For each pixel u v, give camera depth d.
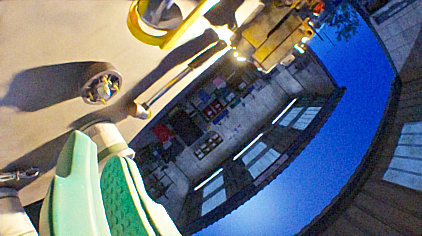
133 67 0.173
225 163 5.990
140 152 4.022
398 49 0.690
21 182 0.064
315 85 3.881
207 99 3.560
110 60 0.130
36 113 0.073
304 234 1.002
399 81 0.884
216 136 6.077
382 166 0.777
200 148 6.229
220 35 0.282
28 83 0.050
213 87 5.051
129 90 0.208
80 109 0.138
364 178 0.912
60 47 0.065
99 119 0.188
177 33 0.092
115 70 0.128
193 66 0.276
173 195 4.286
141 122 0.360
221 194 3.931
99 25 0.085
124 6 0.089
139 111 0.235
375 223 0.406
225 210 3.023
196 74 0.384
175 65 0.260
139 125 0.365
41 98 0.072
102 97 0.129
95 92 0.122
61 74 0.083
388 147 0.812
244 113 6.190
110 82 0.132
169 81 0.270
